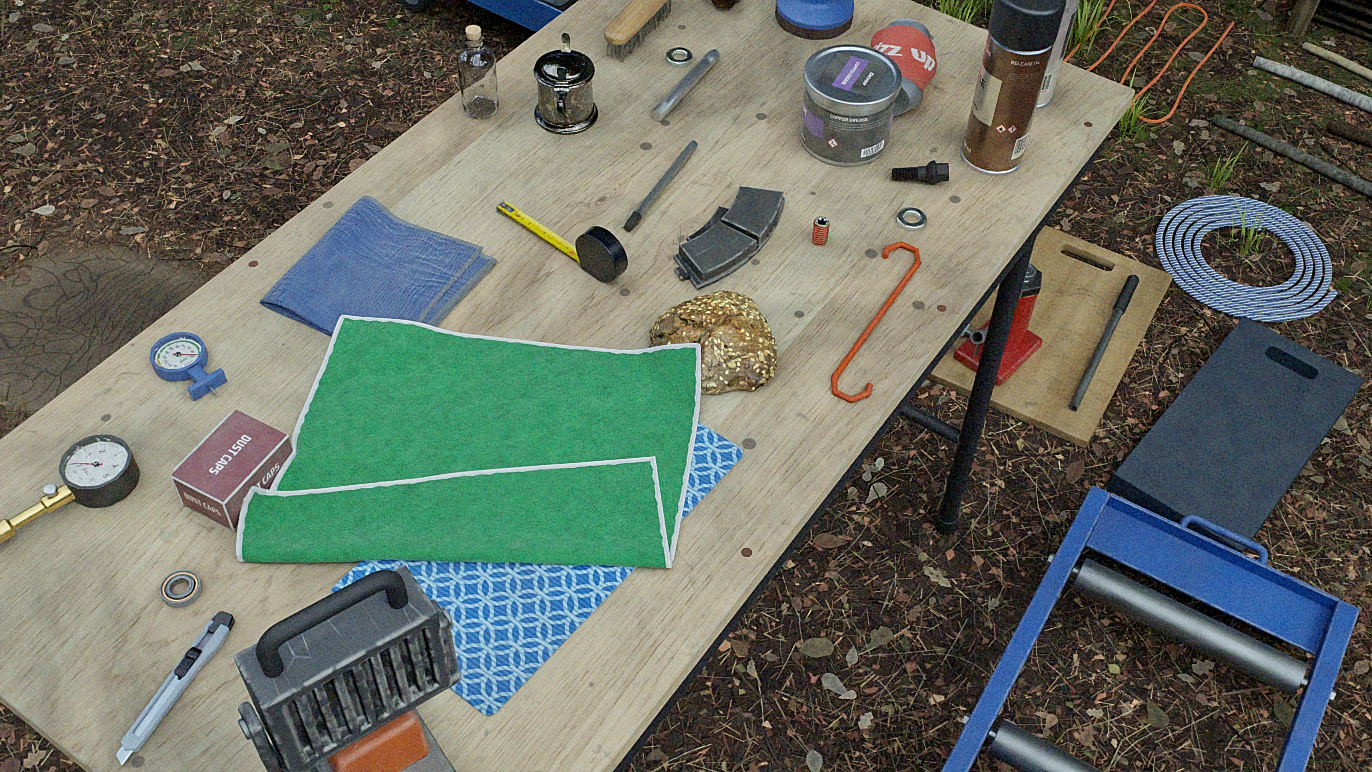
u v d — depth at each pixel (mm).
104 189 2591
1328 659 1899
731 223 1358
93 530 1126
